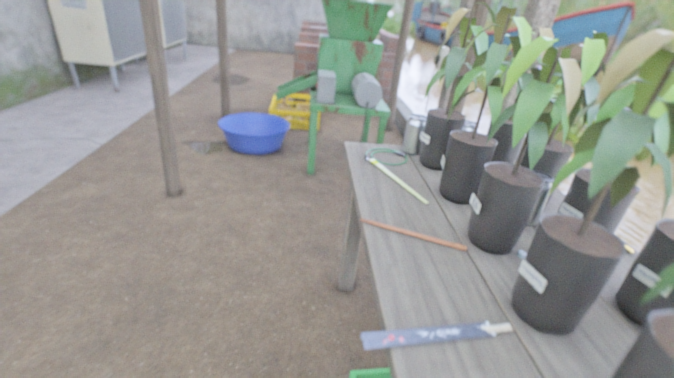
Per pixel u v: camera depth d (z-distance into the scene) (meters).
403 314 0.565
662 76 0.415
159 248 1.536
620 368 0.400
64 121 2.667
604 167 0.422
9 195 1.760
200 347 1.141
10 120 2.570
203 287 1.368
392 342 0.512
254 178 2.197
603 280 0.499
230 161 2.371
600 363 0.522
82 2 3.074
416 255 0.704
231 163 2.346
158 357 1.095
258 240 1.662
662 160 0.439
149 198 1.872
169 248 1.543
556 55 0.590
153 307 1.258
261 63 5.596
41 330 1.134
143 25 1.525
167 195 1.917
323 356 1.162
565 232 0.524
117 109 3.027
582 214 0.713
